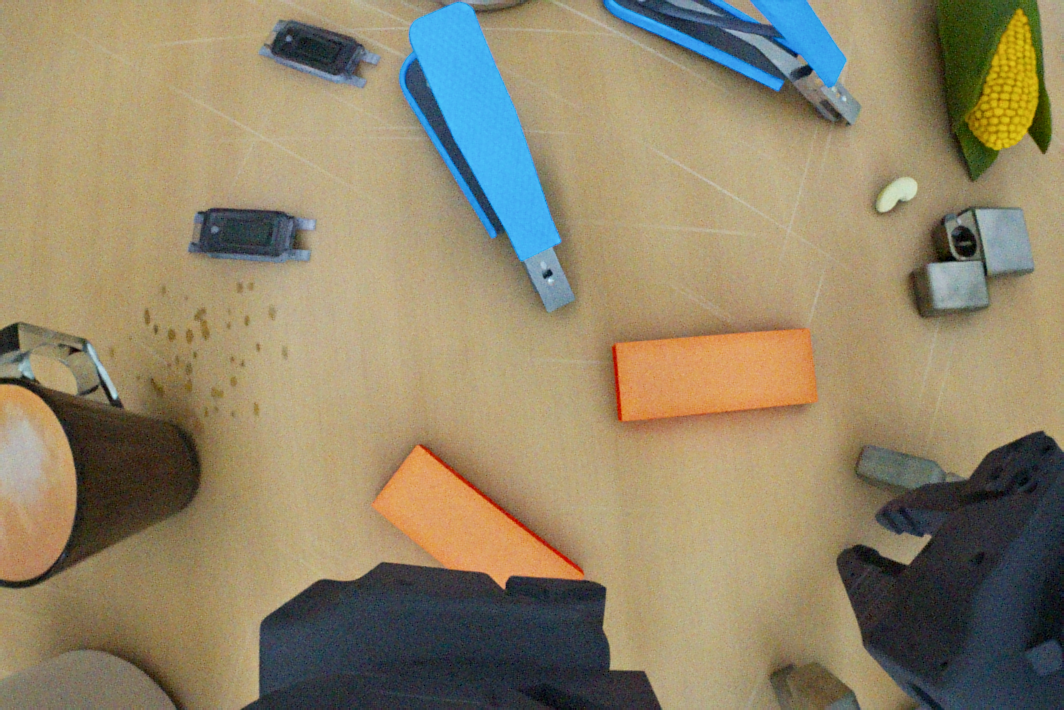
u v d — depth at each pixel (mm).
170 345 294
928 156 310
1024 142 313
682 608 281
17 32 318
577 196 304
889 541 285
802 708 227
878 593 154
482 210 288
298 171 305
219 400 291
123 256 300
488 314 297
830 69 278
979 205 307
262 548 282
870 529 286
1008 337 298
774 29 278
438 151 307
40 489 179
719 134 309
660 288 299
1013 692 101
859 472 270
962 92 282
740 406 280
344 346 295
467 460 289
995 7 264
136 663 274
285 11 317
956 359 296
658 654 278
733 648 278
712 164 307
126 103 311
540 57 314
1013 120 267
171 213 302
